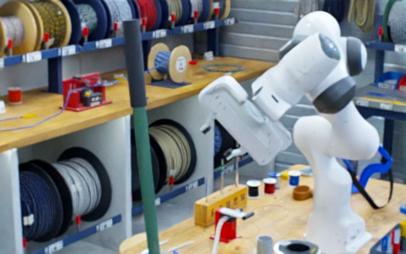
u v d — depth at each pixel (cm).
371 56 492.3
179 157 473.9
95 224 406.0
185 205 497.1
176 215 483.9
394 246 228.2
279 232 248.8
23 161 446.0
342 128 221.3
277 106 156.5
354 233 236.9
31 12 398.9
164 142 467.4
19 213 353.6
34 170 394.1
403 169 498.3
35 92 434.1
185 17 501.1
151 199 151.7
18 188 351.0
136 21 145.4
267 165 548.2
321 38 156.6
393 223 256.8
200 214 252.1
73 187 403.8
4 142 336.3
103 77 477.1
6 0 417.3
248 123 164.2
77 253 425.6
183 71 455.6
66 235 449.3
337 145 225.0
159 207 496.9
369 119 504.8
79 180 410.3
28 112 389.1
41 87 447.1
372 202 266.7
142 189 151.5
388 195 283.4
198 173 486.3
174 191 459.2
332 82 164.7
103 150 419.5
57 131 360.9
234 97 162.0
